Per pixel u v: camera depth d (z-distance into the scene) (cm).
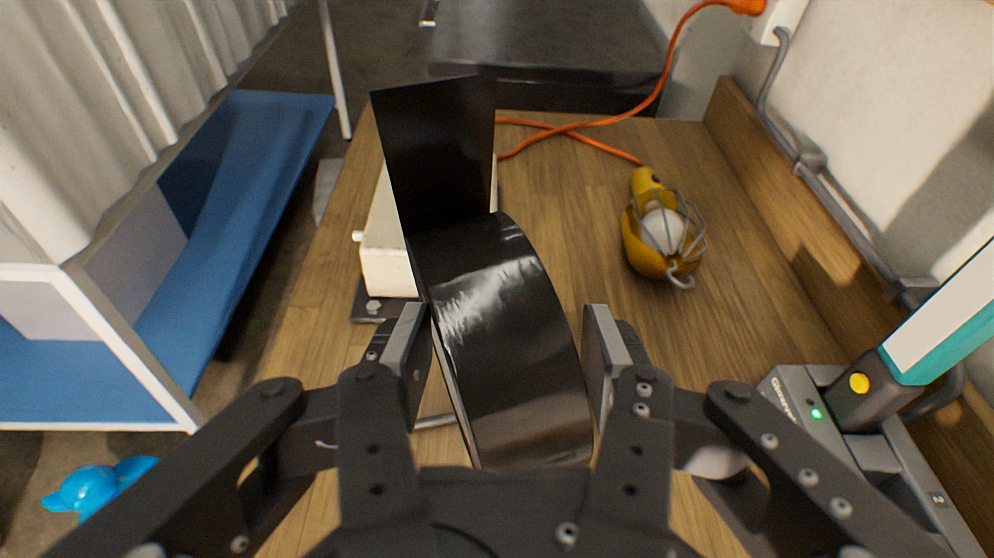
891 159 52.1
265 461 10.3
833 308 56.9
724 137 83.5
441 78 98.2
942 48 46.7
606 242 65.5
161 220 141.3
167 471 8.2
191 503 7.7
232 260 150.9
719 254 65.5
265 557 36.9
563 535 7.1
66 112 74.5
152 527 7.2
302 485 10.7
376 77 296.7
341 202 67.2
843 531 7.4
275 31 152.0
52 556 6.7
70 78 74.8
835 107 60.6
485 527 7.4
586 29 112.9
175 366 123.8
